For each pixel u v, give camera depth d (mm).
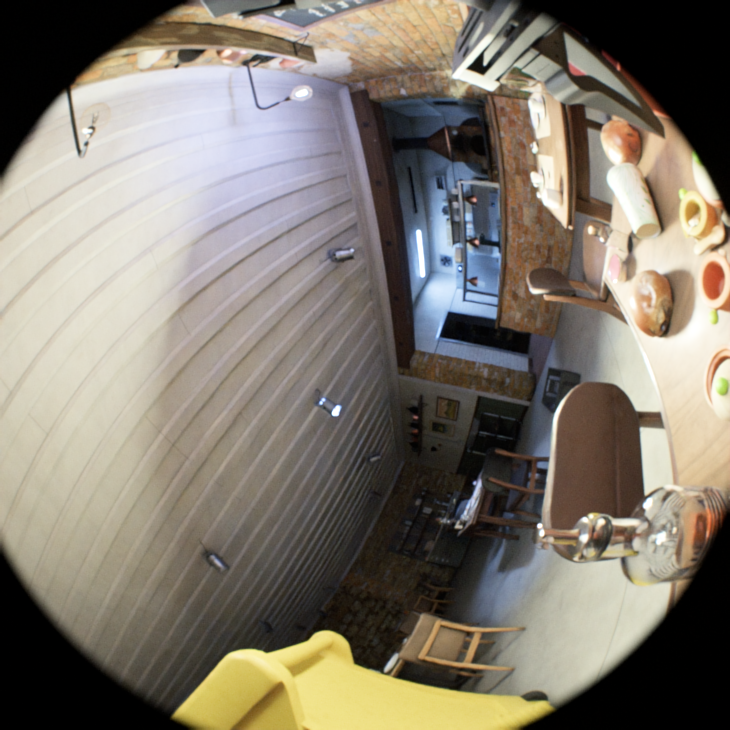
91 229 703
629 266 263
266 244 1974
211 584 1759
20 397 442
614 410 386
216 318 1716
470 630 981
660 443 513
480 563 3175
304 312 2641
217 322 1732
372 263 3634
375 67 1308
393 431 6176
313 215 2358
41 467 524
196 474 1720
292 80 1317
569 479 365
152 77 411
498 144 1782
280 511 2805
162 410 1428
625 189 160
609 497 275
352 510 4929
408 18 439
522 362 4577
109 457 1012
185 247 1342
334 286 2995
